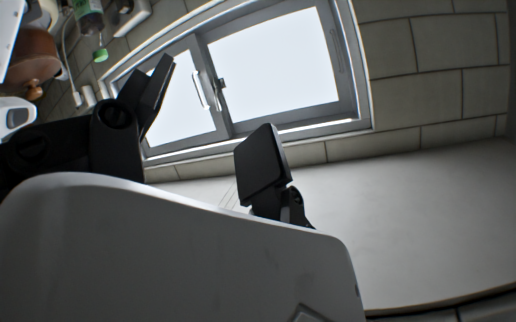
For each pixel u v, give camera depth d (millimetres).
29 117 149
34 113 155
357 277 158
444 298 97
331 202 277
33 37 208
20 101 143
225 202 371
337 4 276
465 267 106
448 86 241
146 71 493
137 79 63
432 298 103
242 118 522
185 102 509
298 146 395
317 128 393
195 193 444
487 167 184
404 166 284
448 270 115
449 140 277
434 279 116
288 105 468
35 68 234
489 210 133
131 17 335
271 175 92
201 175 514
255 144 110
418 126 294
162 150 602
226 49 451
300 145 393
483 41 175
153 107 51
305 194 317
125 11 317
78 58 486
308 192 320
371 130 345
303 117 460
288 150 406
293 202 85
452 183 201
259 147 107
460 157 236
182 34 396
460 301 90
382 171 297
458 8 174
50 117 719
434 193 204
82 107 519
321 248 50
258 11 380
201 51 430
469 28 180
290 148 402
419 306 106
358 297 54
